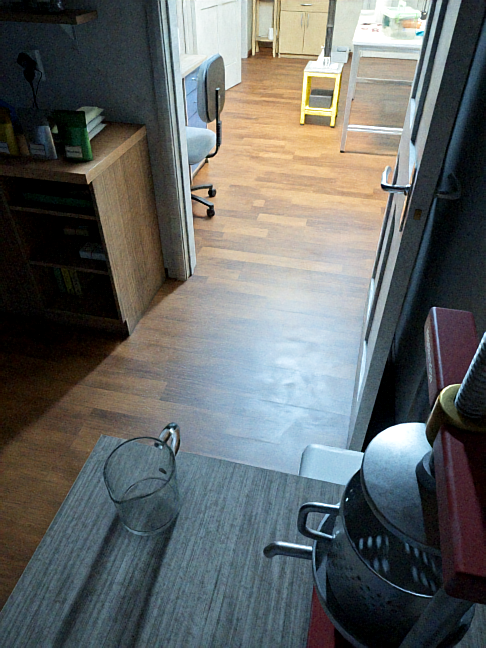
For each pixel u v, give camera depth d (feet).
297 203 10.487
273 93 17.126
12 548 4.703
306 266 8.580
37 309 7.299
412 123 4.371
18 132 6.256
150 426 5.847
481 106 3.935
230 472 2.141
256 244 9.147
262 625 1.677
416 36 11.540
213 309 7.612
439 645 1.271
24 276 6.673
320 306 7.694
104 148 5.846
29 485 5.227
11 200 5.964
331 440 5.712
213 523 1.959
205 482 2.102
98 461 2.178
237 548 1.882
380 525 1.509
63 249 6.688
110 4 5.729
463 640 1.647
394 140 13.553
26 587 1.766
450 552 0.724
